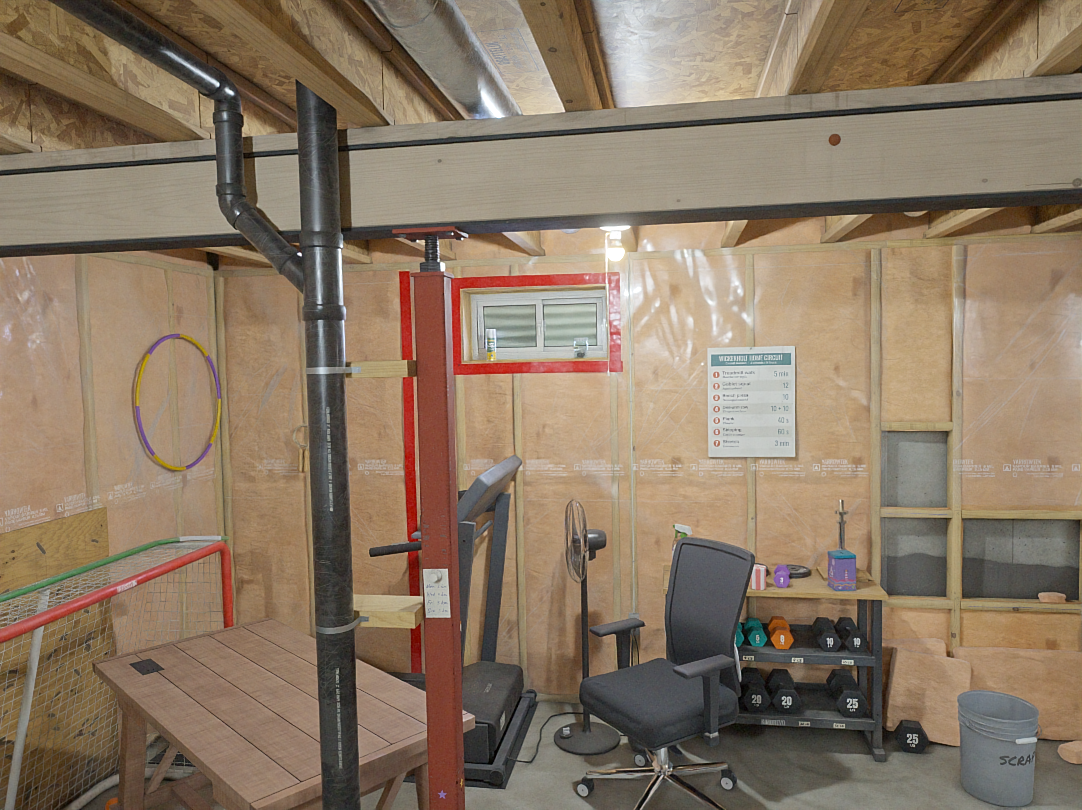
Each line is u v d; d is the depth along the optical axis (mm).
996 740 3213
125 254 3777
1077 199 1680
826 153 1695
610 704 3148
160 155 1947
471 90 1691
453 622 1929
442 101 2323
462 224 1836
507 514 4202
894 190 1676
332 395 1796
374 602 1961
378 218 1873
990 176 1643
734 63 2136
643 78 2235
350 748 1850
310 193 1766
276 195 1913
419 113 2193
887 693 3831
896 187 1675
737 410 4032
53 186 2014
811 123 1697
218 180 1823
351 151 1875
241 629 3318
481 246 4233
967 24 1915
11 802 2937
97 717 3535
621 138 1767
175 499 4163
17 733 2910
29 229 2033
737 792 3373
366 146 1864
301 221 1789
